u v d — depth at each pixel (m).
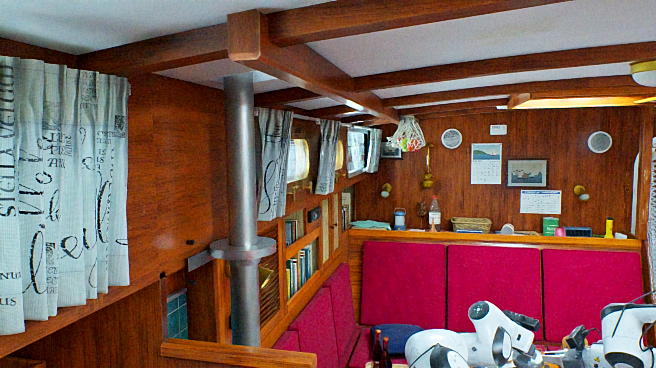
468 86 1.610
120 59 0.641
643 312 1.188
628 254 2.724
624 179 3.033
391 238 3.141
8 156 0.504
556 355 1.382
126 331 0.889
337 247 2.920
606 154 3.047
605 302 2.695
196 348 0.846
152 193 0.835
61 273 0.603
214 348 0.840
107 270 0.661
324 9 0.561
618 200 3.053
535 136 3.149
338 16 0.557
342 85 1.027
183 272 1.324
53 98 0.553
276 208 1.306
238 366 0.833
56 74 0.551
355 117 2.397
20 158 0.533
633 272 2.696
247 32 0.560
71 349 0.928
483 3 0.514
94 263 0.635
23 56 0.574
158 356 0.875
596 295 2.713
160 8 0.518
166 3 0.505
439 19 0.560
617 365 1.189
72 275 0.607
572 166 3.107
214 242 1.051
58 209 0.567
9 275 0.515
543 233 3.087
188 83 0.951
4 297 0.516
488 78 1.436
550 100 2.128
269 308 1.761
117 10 0.508
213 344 0.856
